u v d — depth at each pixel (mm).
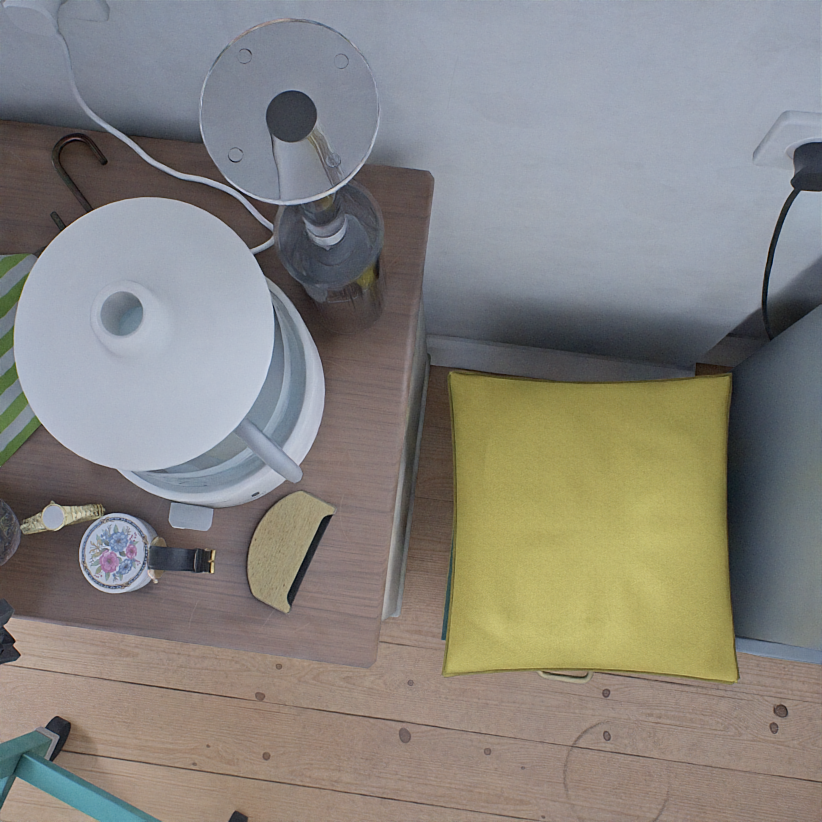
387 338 863
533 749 1623
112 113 916
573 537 1175
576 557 1174
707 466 1191
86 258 619
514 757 1623
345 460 849
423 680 1643
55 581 841
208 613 835
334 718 1638
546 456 1190
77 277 616
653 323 1351
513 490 1183
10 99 916
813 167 764
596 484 1181
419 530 1677
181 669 1655
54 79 863
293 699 1644
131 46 786
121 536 807
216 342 609
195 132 933
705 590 1162
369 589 834
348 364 861
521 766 1620
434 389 1709
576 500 1182
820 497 1037
